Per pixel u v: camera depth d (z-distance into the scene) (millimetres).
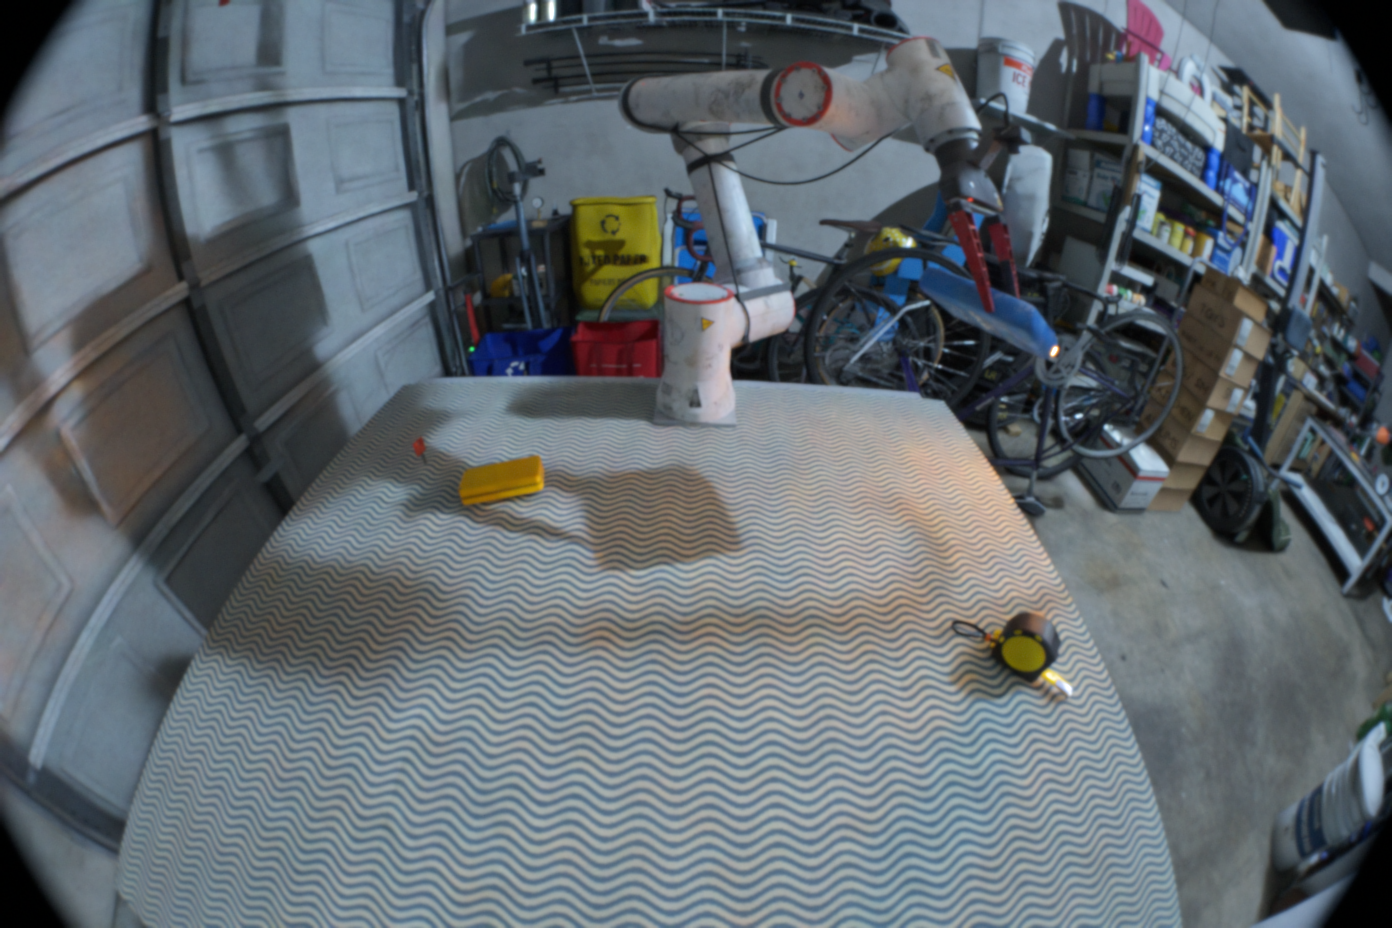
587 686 431
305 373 1329
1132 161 1141
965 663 446
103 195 323
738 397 897
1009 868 257
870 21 1294
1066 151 1670
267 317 1094
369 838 270
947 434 822
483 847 291
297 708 354
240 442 1011
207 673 345
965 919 229
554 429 794
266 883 190
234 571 1010
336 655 418
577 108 1880
